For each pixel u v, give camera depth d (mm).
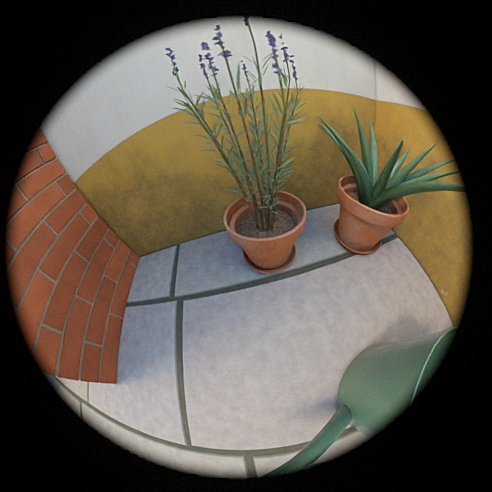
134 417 164
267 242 254
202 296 395
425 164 157
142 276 493
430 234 204
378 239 284
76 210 281
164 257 531
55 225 205
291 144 340
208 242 526
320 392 176
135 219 443
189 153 328
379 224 229
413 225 265
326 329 260
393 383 66
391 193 178
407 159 210
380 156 309
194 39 103
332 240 405
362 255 343
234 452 114
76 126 162
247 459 98
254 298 354
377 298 258
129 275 481
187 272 457
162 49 106
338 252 373
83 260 291
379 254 326
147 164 321
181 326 345
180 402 208
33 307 106
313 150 354
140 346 313
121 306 394
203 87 207
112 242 428
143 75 145
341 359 207
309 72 178
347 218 311
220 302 367
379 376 96
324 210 499
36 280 132
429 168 125
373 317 235
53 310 157
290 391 195
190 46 117
